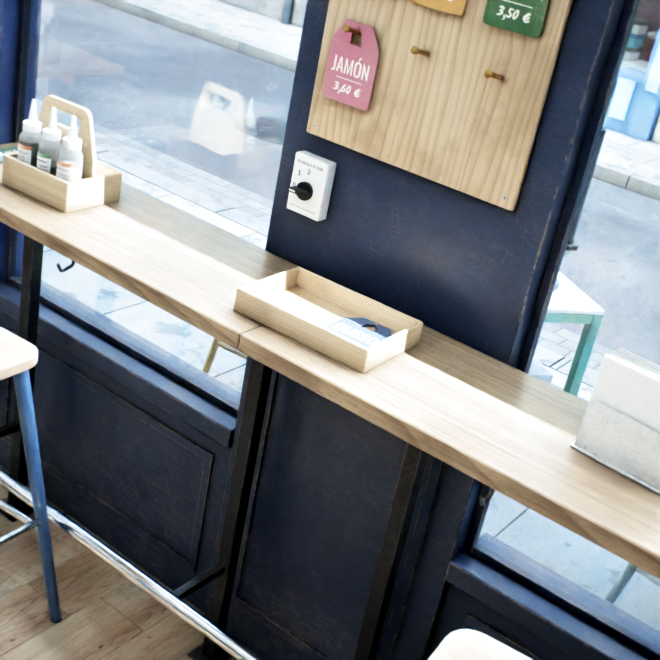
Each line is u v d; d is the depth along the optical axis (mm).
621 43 1667
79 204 2141
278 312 1788
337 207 2028
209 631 2151
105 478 2723
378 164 1946
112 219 2135
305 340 1769
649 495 1536
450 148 1827
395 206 1946
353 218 2011
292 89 2025
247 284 1850
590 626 1959
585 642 1916
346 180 1999
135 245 2032
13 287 2800
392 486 2116
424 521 2079
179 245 2076
